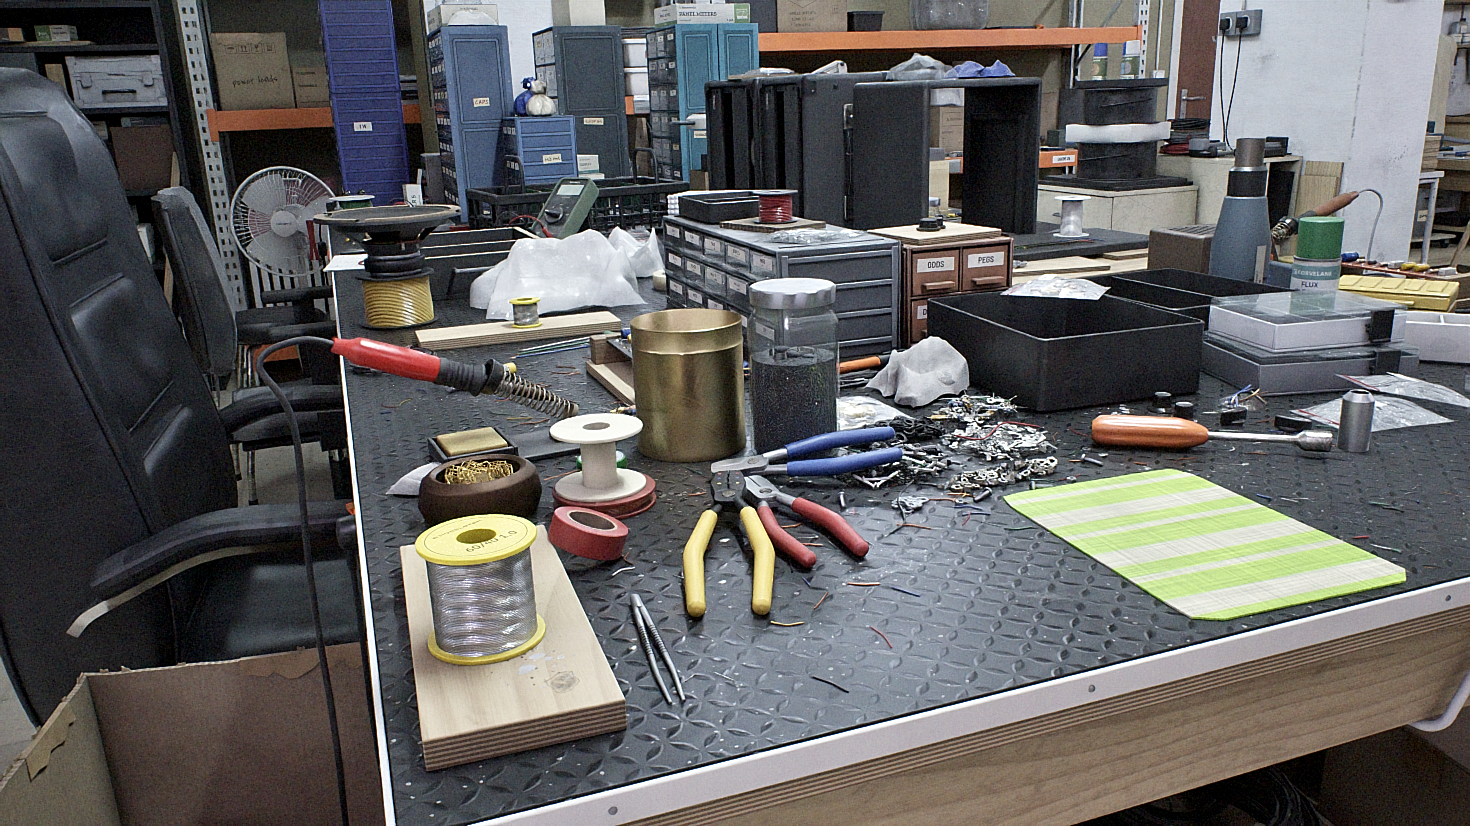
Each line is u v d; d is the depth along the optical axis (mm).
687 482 914
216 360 2535
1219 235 1455
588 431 844
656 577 736
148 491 1384
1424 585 686
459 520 629
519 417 1119
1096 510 818
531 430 1073
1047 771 654
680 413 952
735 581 725
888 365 1146
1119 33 5766
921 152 1973
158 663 1404
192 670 1272
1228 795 1244
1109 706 615
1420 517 789
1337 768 1342
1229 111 4122
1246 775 1177
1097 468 912
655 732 557
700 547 742
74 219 1500
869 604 686
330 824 1356
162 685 1270
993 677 597
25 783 1091
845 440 926
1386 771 1267
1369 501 817
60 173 1497
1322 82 3812
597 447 847
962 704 574
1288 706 715
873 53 5982
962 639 639
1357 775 1311
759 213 1459
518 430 1075
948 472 915
